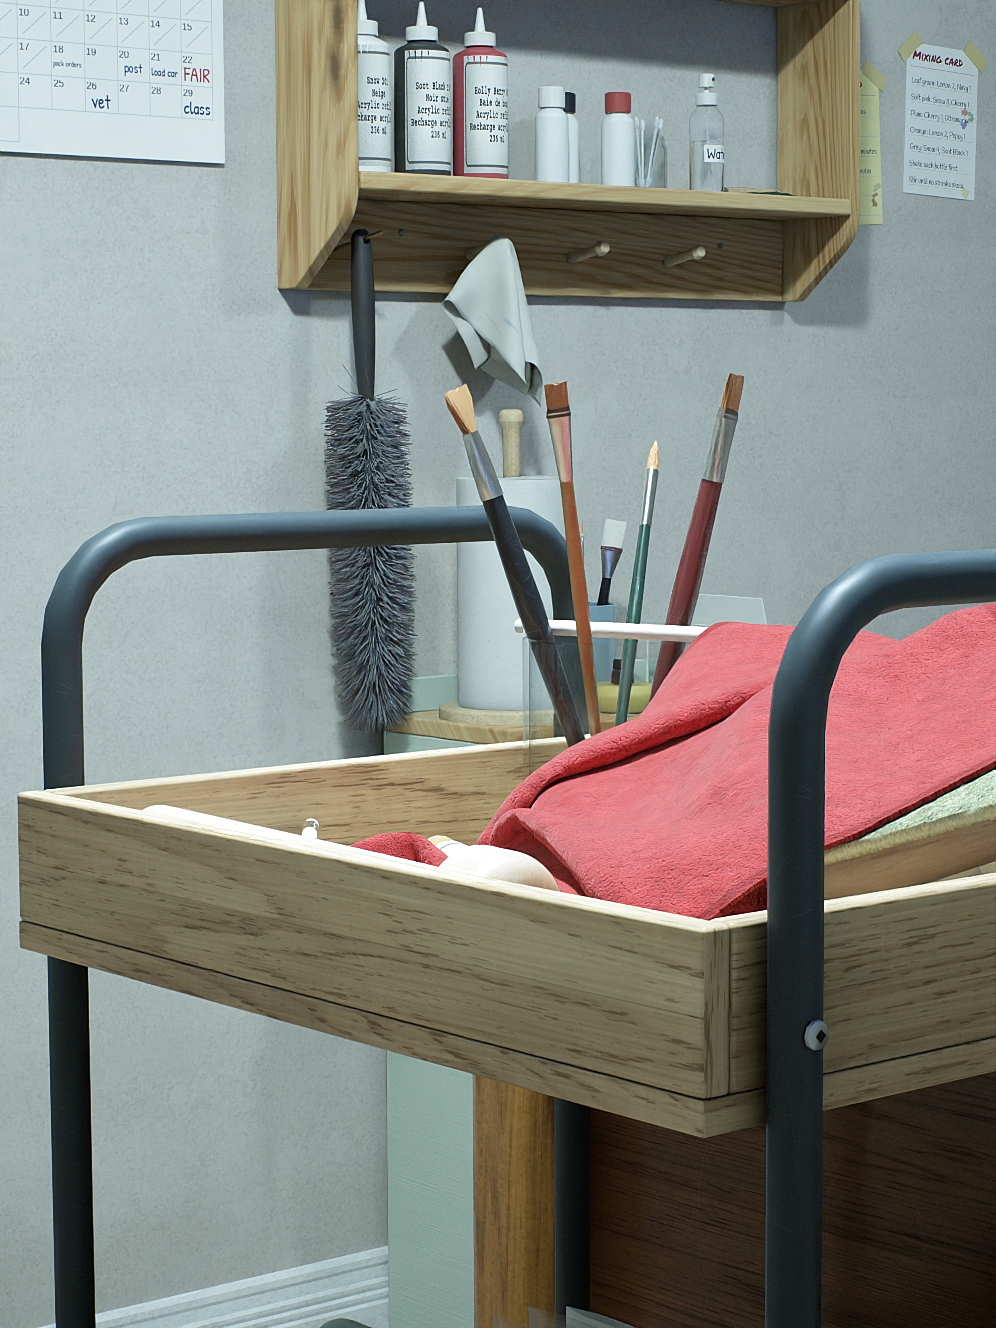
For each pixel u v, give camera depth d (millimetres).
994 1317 1375
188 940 1124
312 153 2804
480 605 2875
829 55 3216
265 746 2894
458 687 2922
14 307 2678
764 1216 1492
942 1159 1394
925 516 3492
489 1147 1583
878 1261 1431
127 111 2734
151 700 2804
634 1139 1567
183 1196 2867
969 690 1116
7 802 2709
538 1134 1576
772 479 3322
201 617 2834
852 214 3209
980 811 1019
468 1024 992
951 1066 976
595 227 3108
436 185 2831
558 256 3077
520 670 2871
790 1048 904
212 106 2795
